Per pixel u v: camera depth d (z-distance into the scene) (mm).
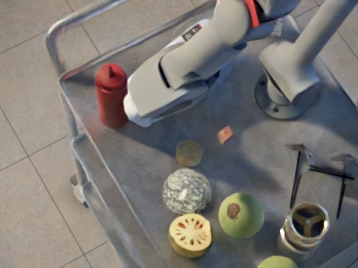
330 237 1667
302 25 2806
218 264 1641
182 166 1709
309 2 2838
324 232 1517
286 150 1728
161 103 1435
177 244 1591
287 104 1737
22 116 2659
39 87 2695
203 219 1634
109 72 1562
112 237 2311
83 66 1773
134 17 2795
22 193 2571
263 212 1619
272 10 1286
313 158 1724
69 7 2800
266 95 1746
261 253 1651
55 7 2798
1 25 2768
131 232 1987
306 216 1564
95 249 2518
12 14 2784
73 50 2745
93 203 2343
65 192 2576
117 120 1695
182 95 1421
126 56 1791
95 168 2040
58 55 1711
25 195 2569
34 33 2762
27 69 2716
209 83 1435
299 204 1534
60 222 2543
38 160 2609
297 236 1518
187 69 1404
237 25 1319
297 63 1625
